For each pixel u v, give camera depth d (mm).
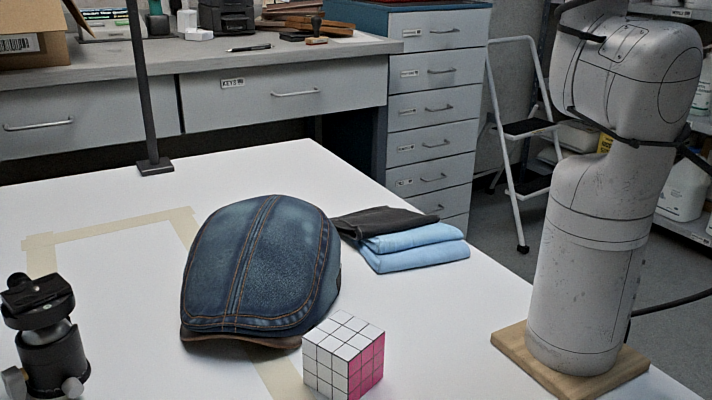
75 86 1219
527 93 2827
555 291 520
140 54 960
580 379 535
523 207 2704
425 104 1895
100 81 1242
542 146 3043
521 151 2968
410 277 723
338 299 675
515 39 2351
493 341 599
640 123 424
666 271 2179
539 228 2502
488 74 2252
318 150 1168
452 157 2053
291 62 1438
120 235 815
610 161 443
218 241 632
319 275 627
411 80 1828
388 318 642
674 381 553
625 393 537
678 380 1621
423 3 1809
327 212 896
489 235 2434
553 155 2805
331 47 1483
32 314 479
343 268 741
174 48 1435
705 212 2378
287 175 1038
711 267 2211
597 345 523
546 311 536
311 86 1519
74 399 519
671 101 424
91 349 584
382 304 667
